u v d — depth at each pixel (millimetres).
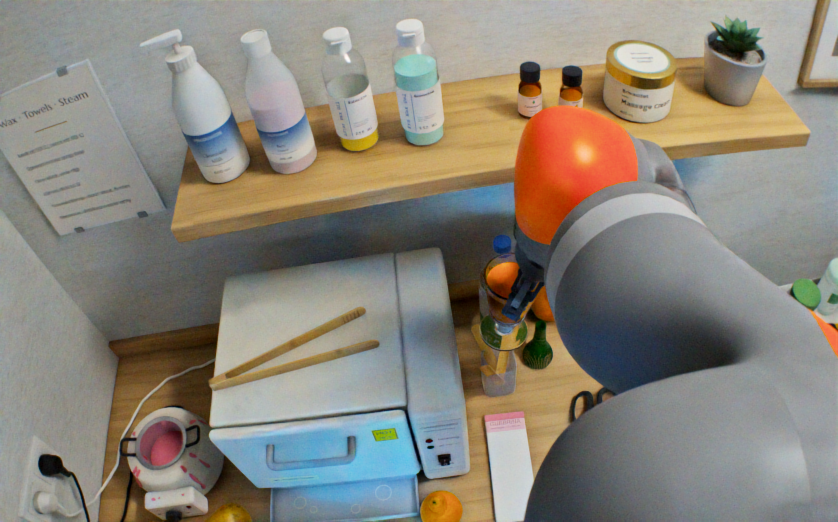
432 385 838
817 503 188
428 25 773
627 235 367
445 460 932
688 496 204
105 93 790
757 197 1093
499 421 1068
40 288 1035
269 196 754
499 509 972
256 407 859
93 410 1155
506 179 737
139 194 945
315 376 876
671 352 333
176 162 914
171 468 1001
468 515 986
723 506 197
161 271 1112
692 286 326
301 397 858
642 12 764
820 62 808
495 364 1103
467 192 1031
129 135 860
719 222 1147
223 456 1100
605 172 512
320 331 909
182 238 763
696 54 822
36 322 1006
